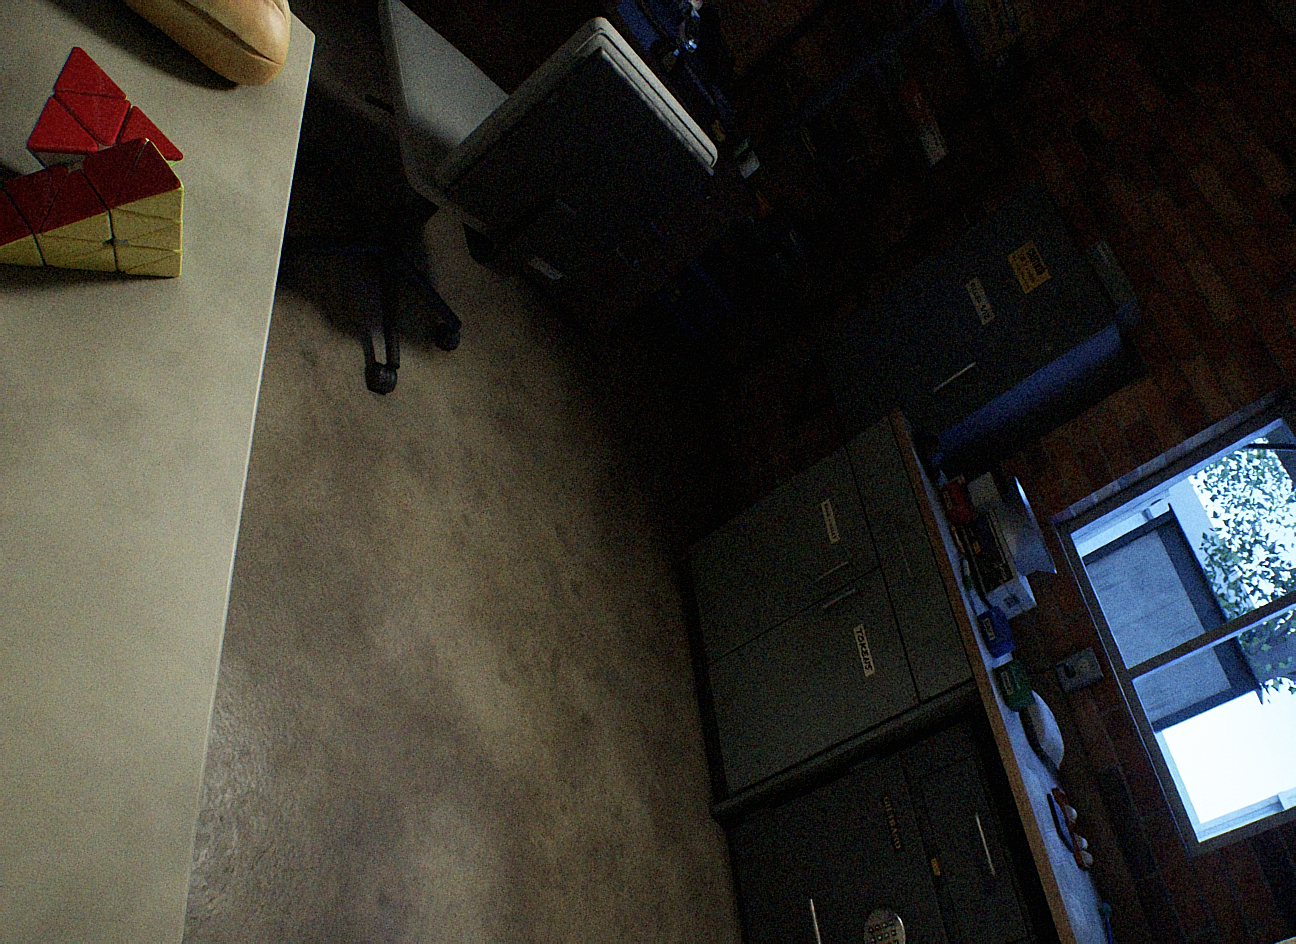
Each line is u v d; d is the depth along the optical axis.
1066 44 3.096
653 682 2.337
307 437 1.595
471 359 2.185
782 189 3.408
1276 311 2.333
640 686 2.271
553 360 2.569
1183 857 2.061
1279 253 2.377
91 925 0.273
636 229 1.693
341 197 1.867
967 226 3.119
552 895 1.678
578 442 2.504
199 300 0.414
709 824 2.296
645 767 2.140
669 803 2.169
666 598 2.597
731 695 2.385
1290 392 2.271
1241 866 1.979
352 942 1.271
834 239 3.534
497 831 1.620
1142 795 2.164
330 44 2.184
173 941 0.293
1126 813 2.174
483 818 1.602
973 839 1.921
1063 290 2.501
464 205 1.494
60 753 0.285
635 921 1.867
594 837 1.861
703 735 2.461
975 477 2.771
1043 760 2.165
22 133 0.363
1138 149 2.771
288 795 1.277
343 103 2.132
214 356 0.409
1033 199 2.670
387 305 1.821
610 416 2.756
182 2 0.439
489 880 1.554
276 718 1.311
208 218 0.440
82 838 0.281
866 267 3.285
